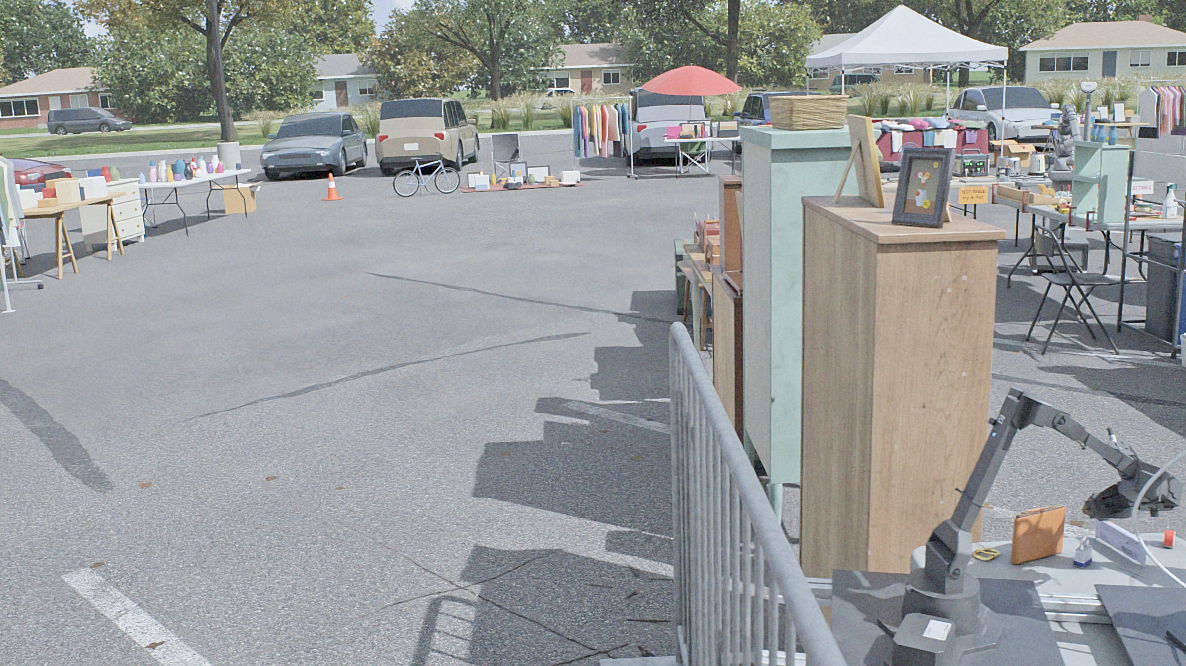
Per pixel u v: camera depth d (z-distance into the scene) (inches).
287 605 139.90
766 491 173.06
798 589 50.56
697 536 97.69
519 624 132.84
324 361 270.86
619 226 511.05
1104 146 259.51
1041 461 180.63
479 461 192.74
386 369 260.47
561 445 199.71
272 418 223.64
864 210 101.93
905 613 69.57
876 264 86.90
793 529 157.84
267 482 185.91
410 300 347.27
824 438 110.47
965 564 66.73
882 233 86.37
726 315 183.14
